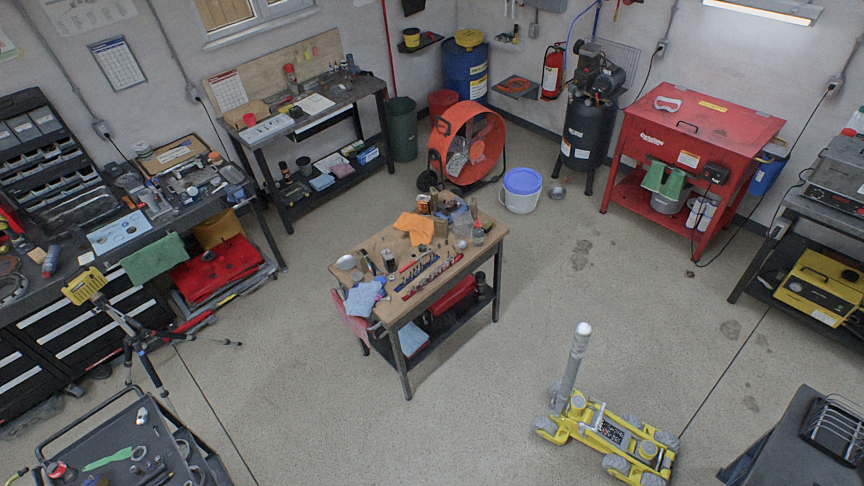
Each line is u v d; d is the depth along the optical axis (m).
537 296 3.191
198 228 3.340
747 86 2.975
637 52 3.218
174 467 1.731
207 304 3.179
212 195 2.807
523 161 4.273
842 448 1.574
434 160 3.636
